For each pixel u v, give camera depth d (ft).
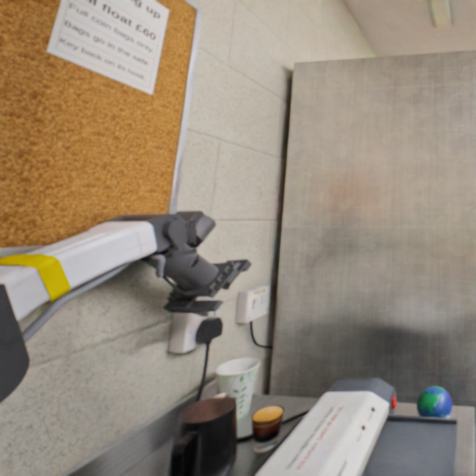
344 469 1.442
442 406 2.020
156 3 1.978
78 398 1.556
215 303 1.813
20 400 1.360
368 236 2.961
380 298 2.844
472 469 1.681
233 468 1.705
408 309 2.798
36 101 1.415
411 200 2.977
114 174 1.712
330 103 3.266
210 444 1.615
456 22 5.713
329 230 3.016
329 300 2.893
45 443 1.433
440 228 2.897
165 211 1.987
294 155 3.204
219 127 2.494
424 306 2.787
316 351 2.823
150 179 1.902
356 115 3.206
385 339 2.773
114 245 1.351
